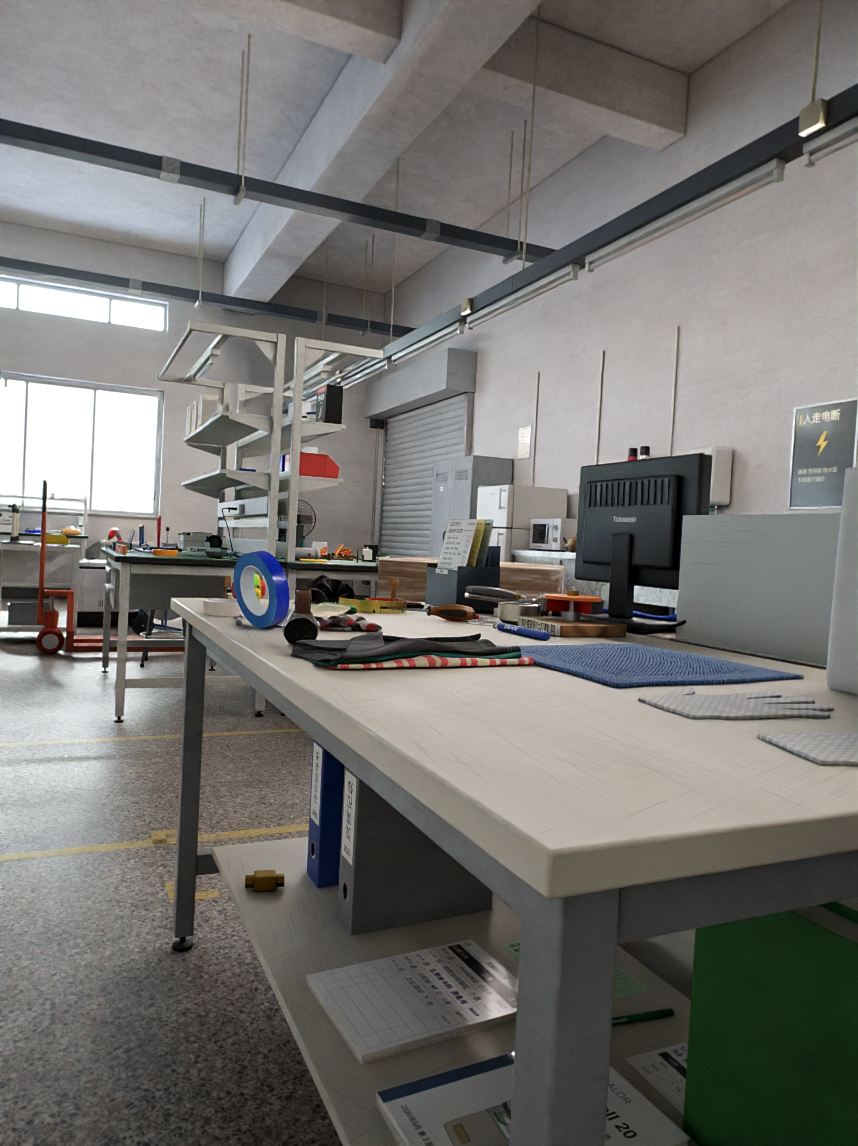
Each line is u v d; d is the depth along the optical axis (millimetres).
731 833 435
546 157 7231
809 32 4927
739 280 5372
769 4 5097
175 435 10343
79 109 6820
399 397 9859
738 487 5315
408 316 10629
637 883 410
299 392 3990
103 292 9942
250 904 1482
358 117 5658
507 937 1407
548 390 7463
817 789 517
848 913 853
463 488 7946
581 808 454
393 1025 1113
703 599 1455
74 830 2385
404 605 1664
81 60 6102
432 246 9531
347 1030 1096
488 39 4648
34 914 1859
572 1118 438
